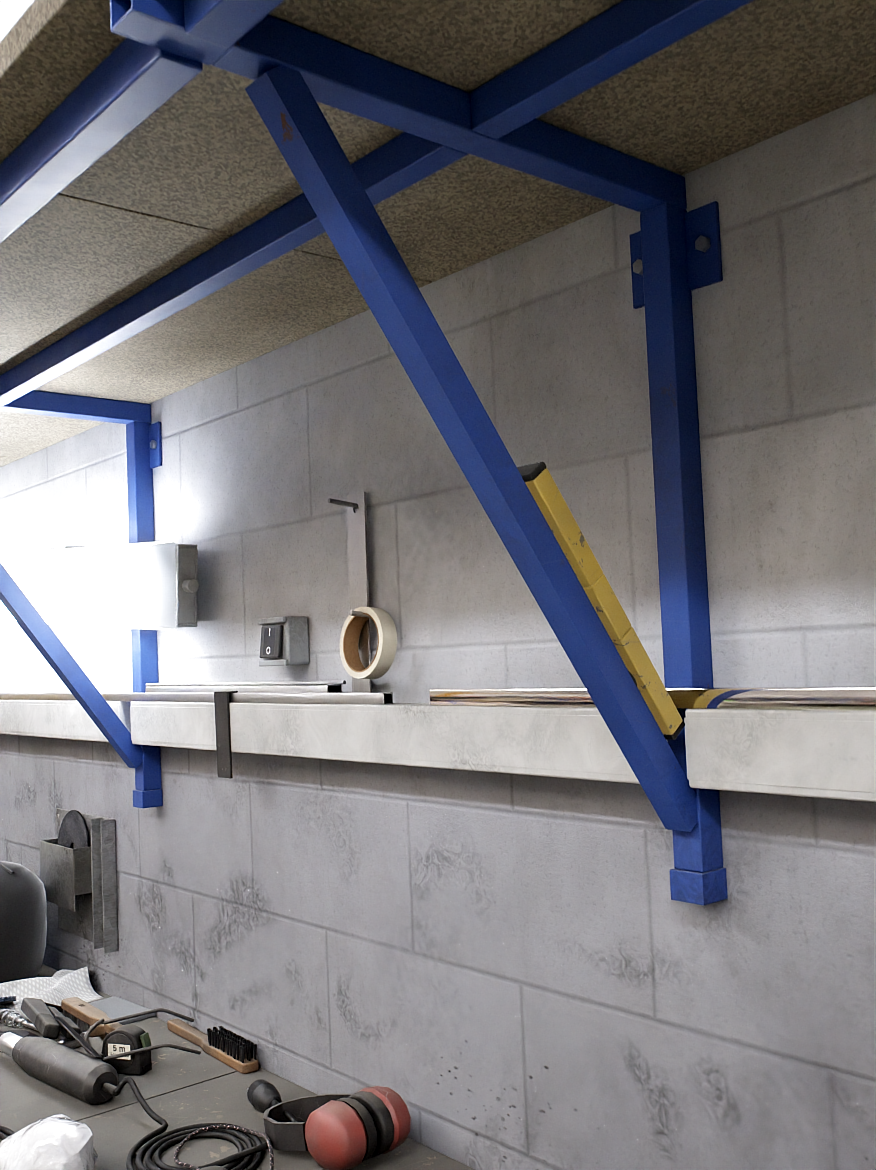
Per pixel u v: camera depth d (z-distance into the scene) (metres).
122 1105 1.633
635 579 1.205
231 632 1.848
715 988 1.125
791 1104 1.060
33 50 0.872
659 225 1.138
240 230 1.254
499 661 1.365
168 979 2.009
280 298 1.496
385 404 1.538
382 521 1.542
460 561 1.419
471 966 1.400
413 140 1.020
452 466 1.432
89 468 2.278
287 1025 1.715
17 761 2.571
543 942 1.306
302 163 0.865
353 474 1.593
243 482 1.821
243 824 1.816
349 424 1.601
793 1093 1.058
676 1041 1.161
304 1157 1.438
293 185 1.140
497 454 0.958
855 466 1.014
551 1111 1.295
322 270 1.394
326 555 1.643
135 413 2.048
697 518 1.129
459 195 1.183
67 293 1.440
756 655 1.091
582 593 1.015
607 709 1.052
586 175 1.061
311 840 1.668
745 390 1.102
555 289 1.297
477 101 0.955
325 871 1.641
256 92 0.850
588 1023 1.253
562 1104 1.282
